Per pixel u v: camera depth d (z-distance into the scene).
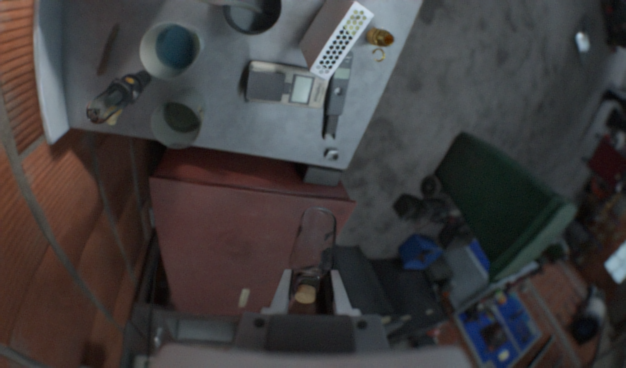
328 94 0.379
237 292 0.709
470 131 1.693
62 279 0.322
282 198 0.489
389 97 1.382
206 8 0.271
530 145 2.028
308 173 0.529
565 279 3.975
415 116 1.504
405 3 0.313
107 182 0.566
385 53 0.364
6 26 0.112
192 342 1.110
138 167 0.829
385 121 1.485
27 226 0.228
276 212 0.511
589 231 4.523
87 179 0.447
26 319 0.181
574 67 1.455
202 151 0.516
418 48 1.208
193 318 0.859
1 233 0.163
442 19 1.106
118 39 0.257
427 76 1.332
